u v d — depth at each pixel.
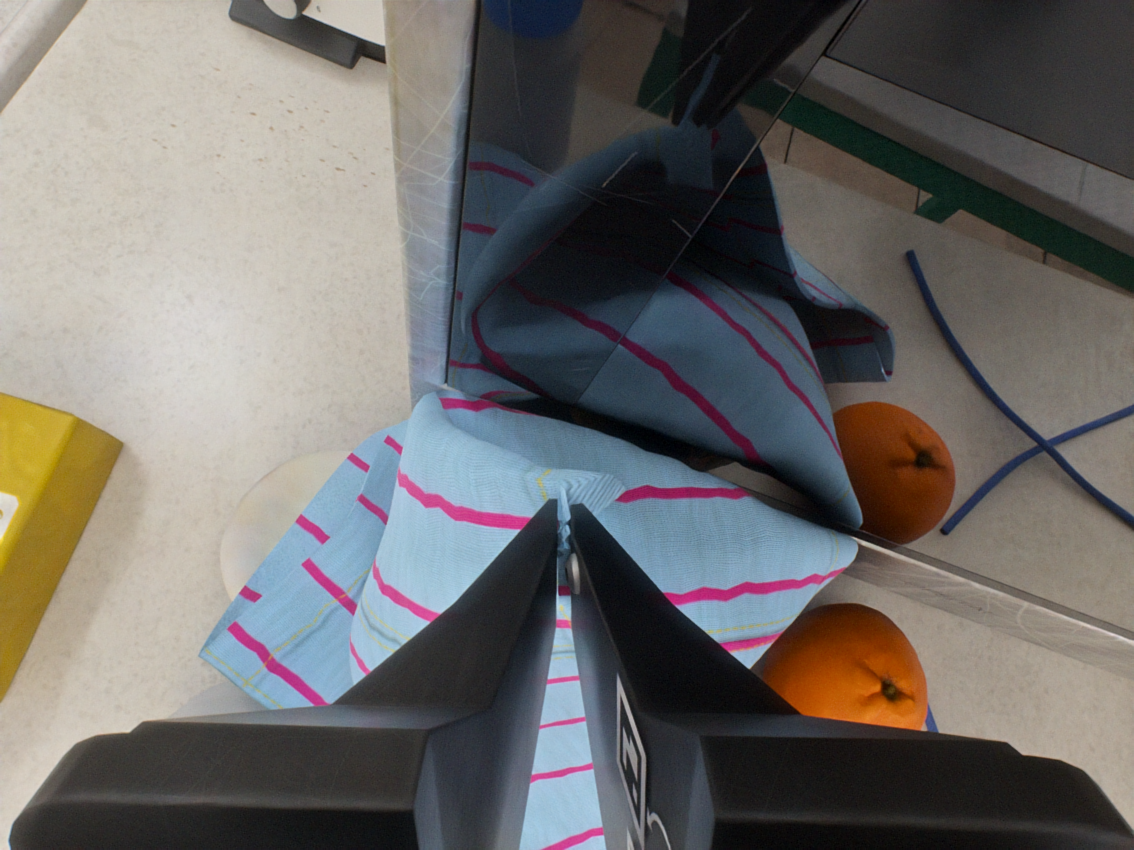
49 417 0.231
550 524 0.112
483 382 0.214
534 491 0.125
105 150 0.305
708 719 0.061
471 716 0.061
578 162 0.106
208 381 0.282
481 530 0.141
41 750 0.236
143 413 0.275
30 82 0.310
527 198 0.119
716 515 0.201
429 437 0.160
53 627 0.248
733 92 0.085
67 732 0.239
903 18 0.070
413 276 0.160
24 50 0.314
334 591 0.225
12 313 0.278
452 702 0.070
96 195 0.299
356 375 0.292
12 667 0.237
